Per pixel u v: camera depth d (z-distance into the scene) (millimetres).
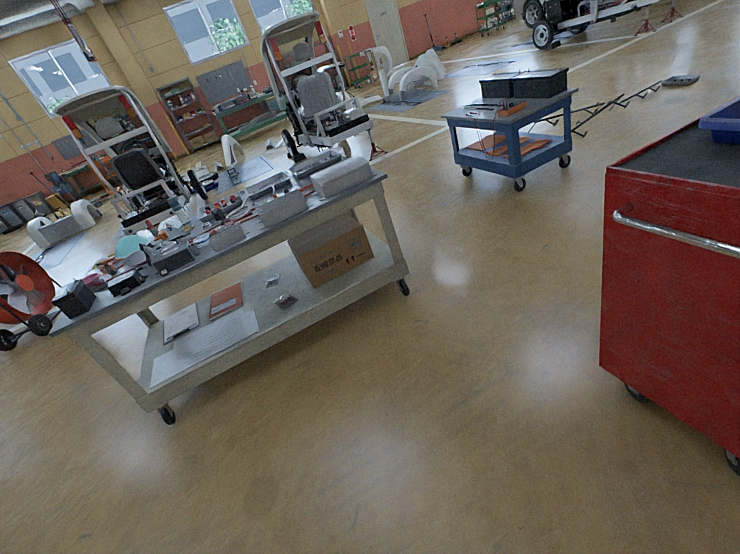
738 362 852
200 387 2124
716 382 927
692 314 897
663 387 1090
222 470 1618
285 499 1420
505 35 10333
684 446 1150
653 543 994
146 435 1945
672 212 824
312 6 11089
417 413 1541
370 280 2059
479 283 2087
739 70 3332
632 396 1321
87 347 1634
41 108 9706
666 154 895
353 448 1504
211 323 2179
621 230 964
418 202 3220
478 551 1100
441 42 12948
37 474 1967
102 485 1764
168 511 1538
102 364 1690
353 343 2015
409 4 12063
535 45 7058
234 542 1349
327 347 2056
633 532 1025
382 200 1892
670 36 4949
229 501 1487
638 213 899
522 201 2672
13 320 3399
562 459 1228
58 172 10378
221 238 1658
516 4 9813
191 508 1516
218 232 1718
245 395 1953
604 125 3293
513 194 2798
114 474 1796
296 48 4536
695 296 869
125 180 4447
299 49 4545
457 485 1266
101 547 1502
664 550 976
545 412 1374
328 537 1262
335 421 1638
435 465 1344
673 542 983
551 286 1890
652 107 3280
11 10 7753
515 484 1212
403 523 1224
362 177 1795
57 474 1920
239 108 9288
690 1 6314
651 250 914
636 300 1028
